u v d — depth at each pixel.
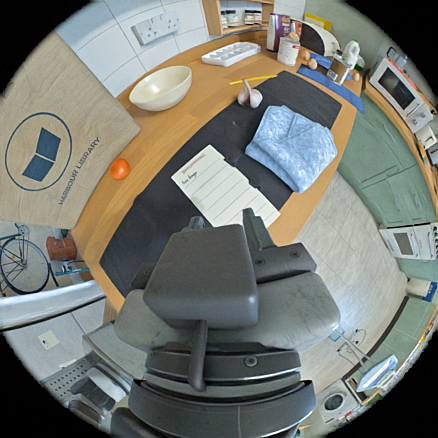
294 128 0.229
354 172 0.852
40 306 0.271
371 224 0.968
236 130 0.267
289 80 0.278
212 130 0.272
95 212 0.286
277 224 0.236
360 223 0.995
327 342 0.841
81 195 0.256
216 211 0.248
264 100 0.272
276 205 0.239
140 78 0.274
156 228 0.256
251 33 0.302
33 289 0.361
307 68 0.282
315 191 0.235
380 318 0.705
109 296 0.253
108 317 0.431
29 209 0.119
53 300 0.420
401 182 0.424
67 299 0.554
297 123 0.230
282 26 0.164
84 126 0.162
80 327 0.490
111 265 0.261
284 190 0.238
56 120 0.098
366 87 0.250
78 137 0.167
